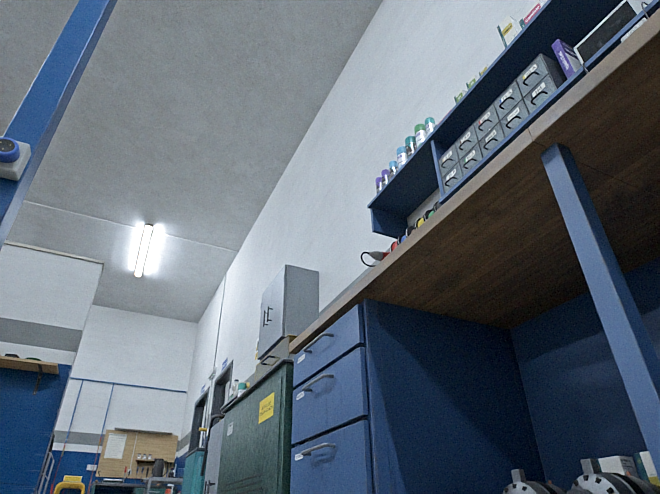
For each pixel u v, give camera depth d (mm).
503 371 1529
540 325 1527
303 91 4542
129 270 7589
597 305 705
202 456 3516
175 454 8058
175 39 4048
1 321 3538
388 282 1339
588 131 839
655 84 750
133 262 7367
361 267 2982
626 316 660
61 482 6491
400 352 1377
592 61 1308
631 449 1172
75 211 6199
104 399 7995
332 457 1335
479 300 1445
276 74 4371
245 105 4687
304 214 4388
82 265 4043
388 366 1332
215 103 4661
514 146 904
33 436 3263
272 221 5510
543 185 970
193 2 3764
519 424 1442
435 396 1352
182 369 8865
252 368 4838
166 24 3926
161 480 5555
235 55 4192
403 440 1231
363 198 3204
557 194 827
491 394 1454
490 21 2268
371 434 1207
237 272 6794
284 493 1649
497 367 1526
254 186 5779
